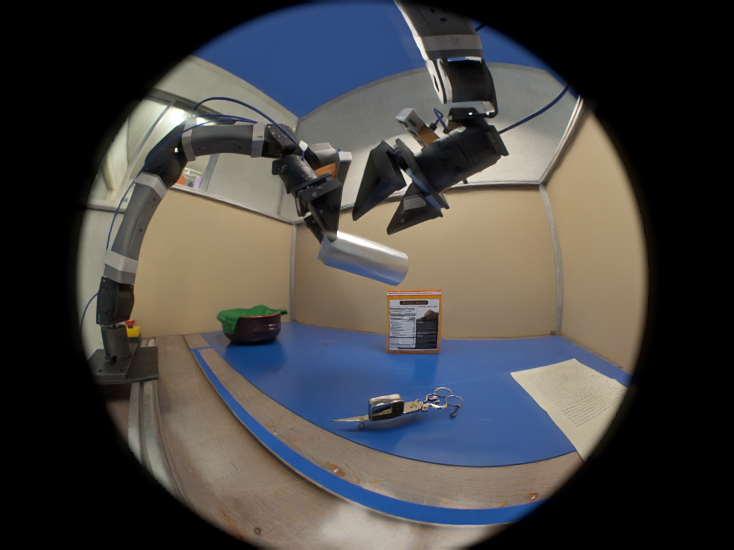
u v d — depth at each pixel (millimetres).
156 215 340
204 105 468
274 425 169
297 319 984
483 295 548
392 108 806
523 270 473
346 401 246
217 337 505
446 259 619
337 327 844
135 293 280
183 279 474
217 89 476
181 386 177
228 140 205
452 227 608
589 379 105
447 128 146
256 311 605
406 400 242
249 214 749
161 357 237
